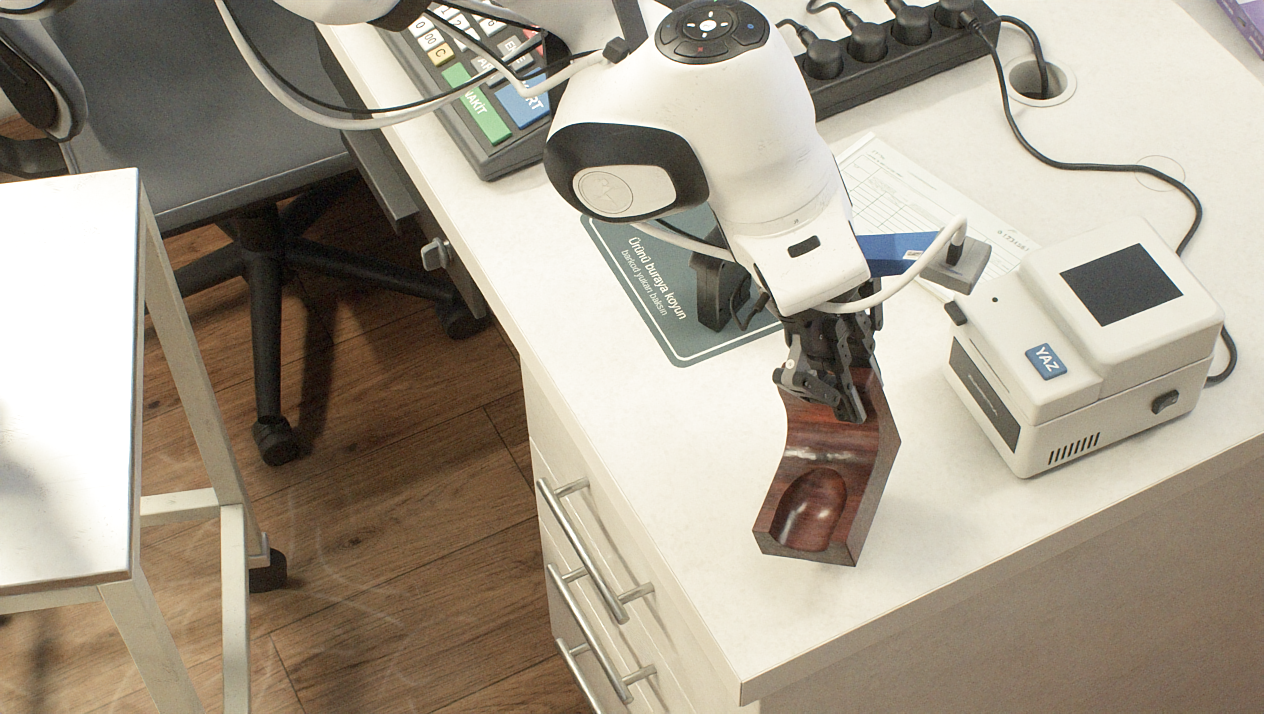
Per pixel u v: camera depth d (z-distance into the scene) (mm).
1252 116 1691
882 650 1444
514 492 2351
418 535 2315
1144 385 1409
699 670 1580
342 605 2255
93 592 1461
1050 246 1434
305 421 2431
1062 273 1415
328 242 2627
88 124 2132
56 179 1705
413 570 2283
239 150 2093
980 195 1640
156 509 2106
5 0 1087
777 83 1134
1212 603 1735
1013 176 1653
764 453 1474
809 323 1271
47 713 2176
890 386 1511
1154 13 1781
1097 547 1500
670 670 1684
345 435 2415
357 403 2447
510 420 2422
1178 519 1540
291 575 2284
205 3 2259
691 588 1398
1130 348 1369
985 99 1715
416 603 2254
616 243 1617
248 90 2151
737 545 1421
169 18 2240
